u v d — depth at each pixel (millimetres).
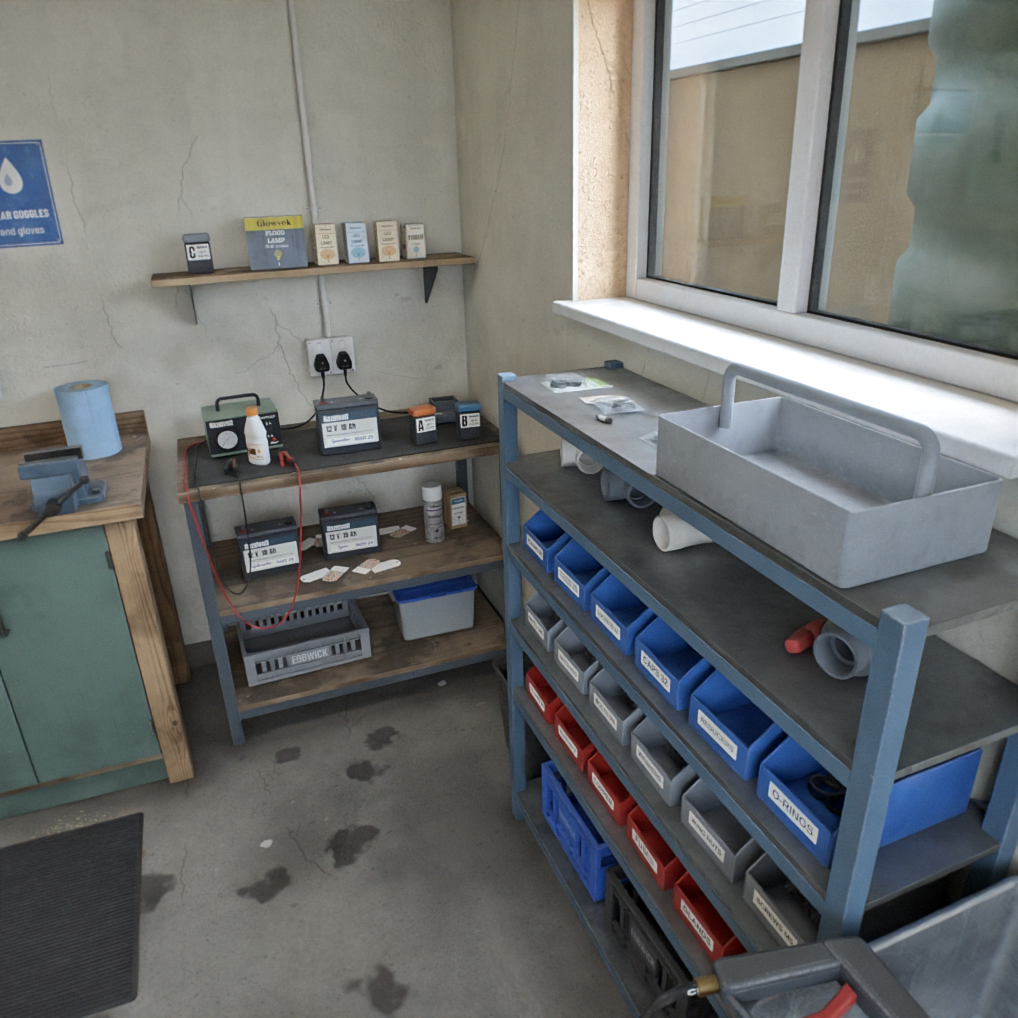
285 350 2571
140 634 2104
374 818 2161
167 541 2651
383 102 2411
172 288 2382
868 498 1033
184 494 2104
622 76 1783
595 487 1584
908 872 944
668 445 1096
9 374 2301
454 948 1788
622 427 1355
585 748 1667
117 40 2108
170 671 2211
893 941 883
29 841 2097
